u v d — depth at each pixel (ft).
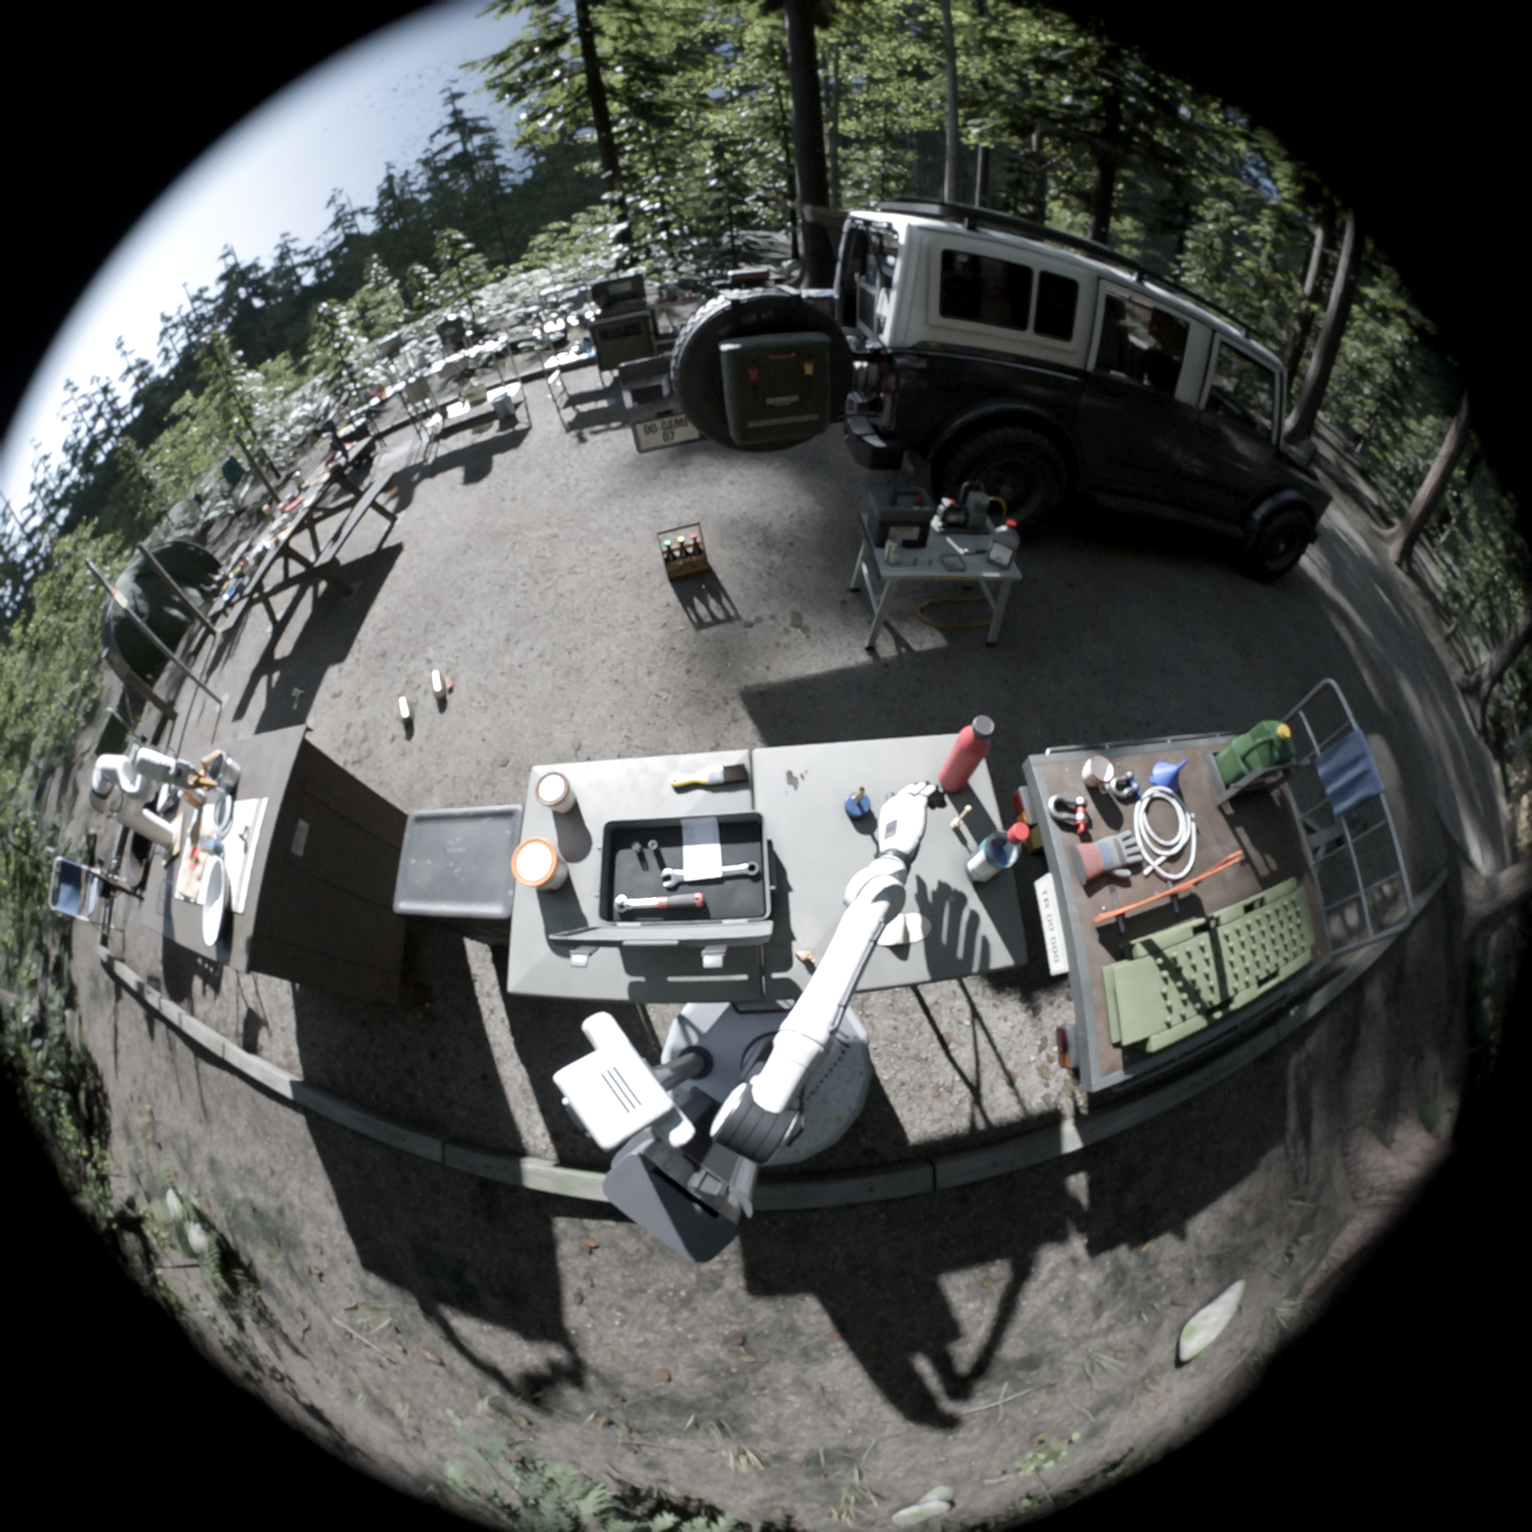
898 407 6.727
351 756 7.511
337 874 4.217
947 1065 4.784
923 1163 4.079
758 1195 3.952
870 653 7.622
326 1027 5.126
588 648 8.110
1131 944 3.300
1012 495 7.818
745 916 3.384
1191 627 7.632
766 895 3.442
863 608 8.088
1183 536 9.176
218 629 11.114
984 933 3.258
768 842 3.576
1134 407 5.847
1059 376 5.748
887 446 7.096
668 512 9.863
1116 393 5.713
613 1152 4.515
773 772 4.011
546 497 10.803
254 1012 5.097
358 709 8.055
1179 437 6.083
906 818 2.943
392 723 7.772
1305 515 6.086
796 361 5.050
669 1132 1.433
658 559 9.087
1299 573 8.732
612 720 7.361
